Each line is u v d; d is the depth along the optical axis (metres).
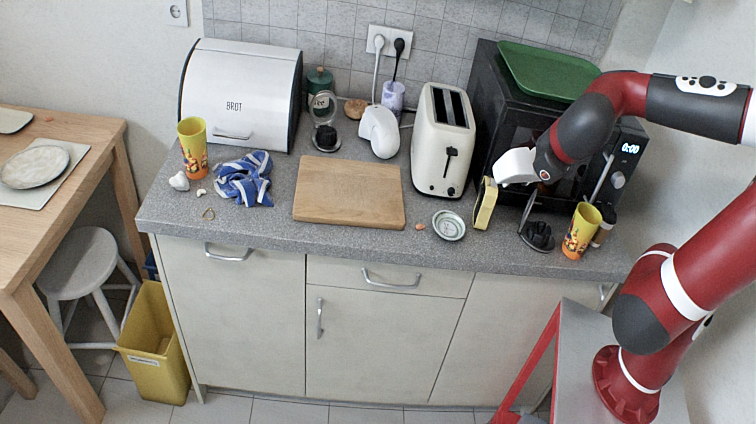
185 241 1.060
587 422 0.956
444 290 1.217
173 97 1.454
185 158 1.046
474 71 1.367
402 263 1.084
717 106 0.670
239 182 1.047
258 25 1.325
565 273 1.148
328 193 1.124
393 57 1.421
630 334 0.745
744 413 0.974
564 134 0.795
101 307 1.371
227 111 1.164
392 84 1.369
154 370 1.380
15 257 0.982
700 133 0.715
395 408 1.731
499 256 1.118
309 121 1.366
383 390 1.527
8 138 1.262
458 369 1.471
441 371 1.471
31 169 1.178
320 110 1.381
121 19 1.276
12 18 1.242
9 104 1.377
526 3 1.332
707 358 1.103
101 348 1.458
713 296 0.610
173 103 1.467
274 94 1.184
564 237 1.223
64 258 1.348
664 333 0.692
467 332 1.344
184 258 1.095
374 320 1.280
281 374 1.439
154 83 1.416
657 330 0.697
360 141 1.344
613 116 0.760
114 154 1.442
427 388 1.535
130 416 1.460
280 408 1.629
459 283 1.204
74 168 1.231
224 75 1.168
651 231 1.399
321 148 1.266
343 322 1.279
